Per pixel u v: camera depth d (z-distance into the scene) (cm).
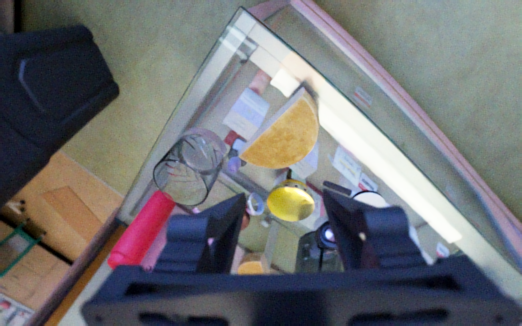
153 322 8.3
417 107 97.5
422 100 116.3
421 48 103.9
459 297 6.9
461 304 7.0
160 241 51.8
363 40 108.7
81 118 122.1
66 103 114.3
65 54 117.1
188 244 11.5
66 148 202.0
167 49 132.8
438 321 7.3
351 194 40.7
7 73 89.5
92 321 8.5
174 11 120.4
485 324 7.1
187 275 9.8
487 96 106.9
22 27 144.7
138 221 45.9
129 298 8.1
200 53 130.1
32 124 96.5
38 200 272.1
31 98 98.4
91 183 220.9
